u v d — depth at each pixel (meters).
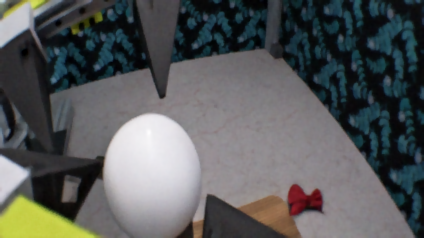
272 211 0.458
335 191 0.487
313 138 0.604
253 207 0.466
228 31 0.872
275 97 0.725
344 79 0.594
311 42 0.714
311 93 0.746
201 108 0.686
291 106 0.696
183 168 0.105
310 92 0.749
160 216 0.098
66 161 0.099
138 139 0.102
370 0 0.448
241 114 0.669
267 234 0.083
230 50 0.912
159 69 0.150
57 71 0.721
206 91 0.742
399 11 0.370
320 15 0.646
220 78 0.793
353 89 0.565
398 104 0.418
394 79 0.421
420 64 0.340
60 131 0.540
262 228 0.089
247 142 0.596
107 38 0.741
